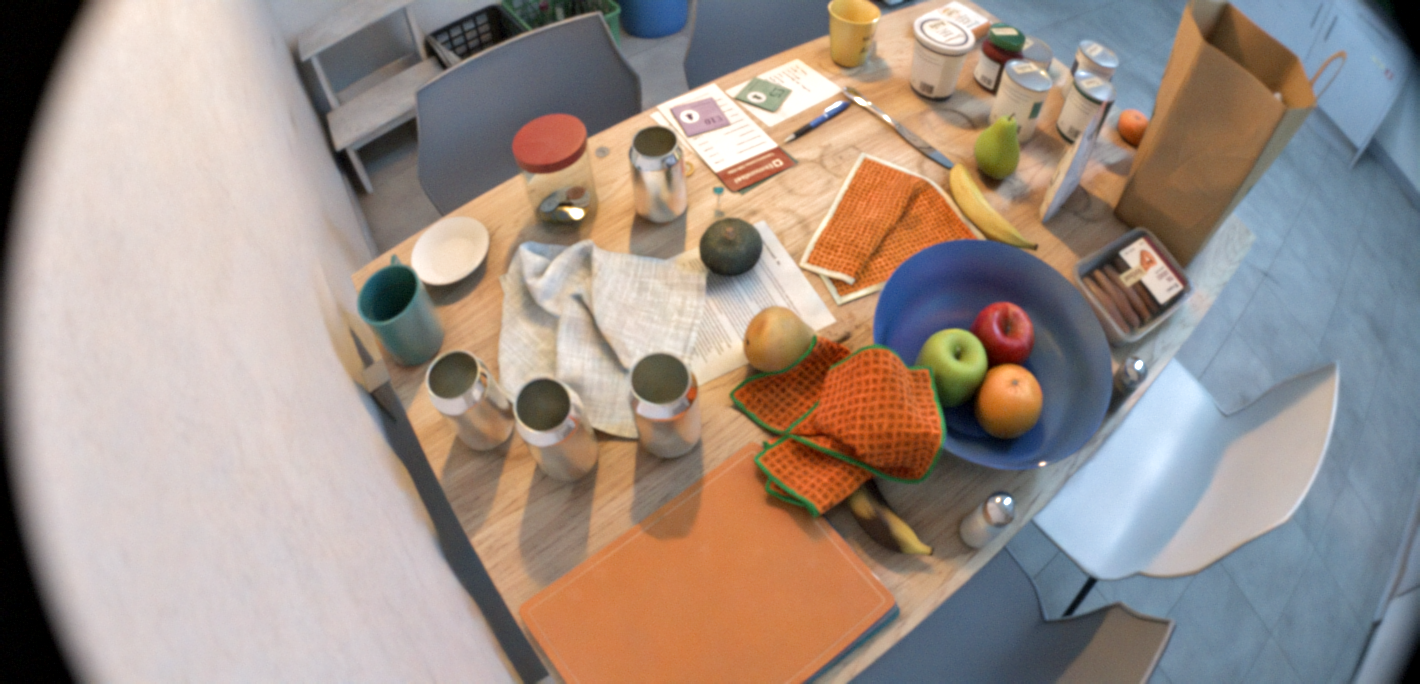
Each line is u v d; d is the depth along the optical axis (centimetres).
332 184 145.6
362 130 169.0
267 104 88.3
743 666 57.3
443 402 60.1
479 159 108.9
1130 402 72.7
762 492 65.9
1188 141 70.5
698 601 60.4
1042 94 86.0
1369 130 194.6
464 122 102.1
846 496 65.4
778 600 60.5
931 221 85.4
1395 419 149.3
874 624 59.7
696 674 56.8
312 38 157.4
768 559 62.5
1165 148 73.9
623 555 62.5
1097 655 63.5
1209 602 126.8
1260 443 82.2
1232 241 87.0
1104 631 66.7
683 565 62.1
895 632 60.4
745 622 59.4
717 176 89.2
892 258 82.2
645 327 76.2
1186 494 92.8
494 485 67.4
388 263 82.2
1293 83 65.5
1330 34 189.3
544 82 106.5
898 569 63.6
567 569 63.3
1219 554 66.4
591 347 75.1
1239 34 70.2
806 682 57.0
